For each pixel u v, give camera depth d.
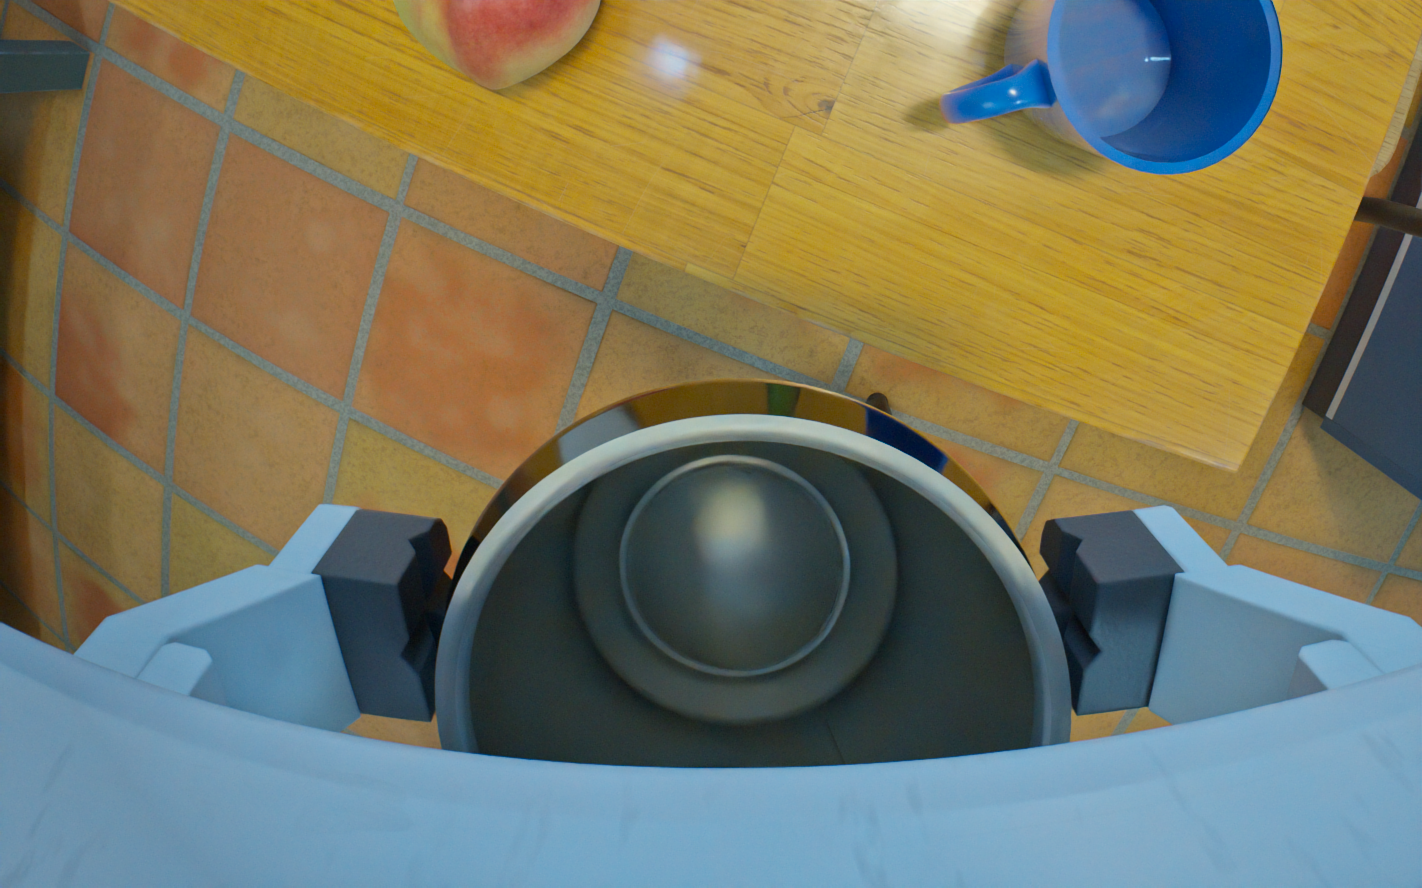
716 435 0.077
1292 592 0.080
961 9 0.383
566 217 0.375
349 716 0.070
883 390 1.156
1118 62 0.386
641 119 0.374
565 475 0.073
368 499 1.100
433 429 1.102
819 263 0.387
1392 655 0.067
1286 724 0.050
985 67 0.387
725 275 0.384
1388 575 1.273
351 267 1.070
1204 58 0.354
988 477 1.183
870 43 0.381
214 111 1.029
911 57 0.383
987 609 0.119
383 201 1.070
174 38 1.008
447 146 0.366
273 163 1.045
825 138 0.383
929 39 0.383
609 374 1.119
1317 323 1.212
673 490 0.177
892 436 0.093
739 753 0.146
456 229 1.084
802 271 0.387
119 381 1.038
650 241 0.379
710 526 0.173
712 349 1.132
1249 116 0.303
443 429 1.103
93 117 0.999
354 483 1.095
